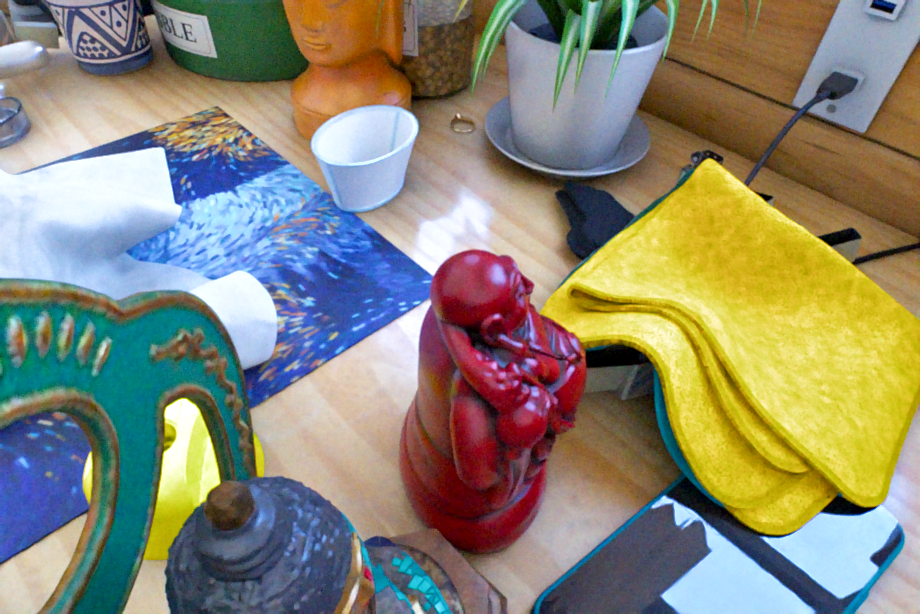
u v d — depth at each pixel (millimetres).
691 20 442
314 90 435
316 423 284
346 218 389
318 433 281
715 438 253
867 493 251
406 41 465
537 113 401
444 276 178
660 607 222
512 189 419
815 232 397
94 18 478
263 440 277
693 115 477
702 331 260
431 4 489
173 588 89
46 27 515
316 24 384
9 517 247
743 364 267
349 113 400
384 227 386
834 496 250
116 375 108
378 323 328
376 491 262
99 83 504
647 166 445
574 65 361
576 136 404
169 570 91
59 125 457
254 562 85
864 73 374
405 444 248
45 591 229
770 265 316
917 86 361
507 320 179
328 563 94
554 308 295
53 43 525
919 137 373
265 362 307
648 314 266
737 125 454
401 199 407
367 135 413
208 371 148
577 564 234
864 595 230
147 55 526
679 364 250
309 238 374
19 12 833
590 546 248
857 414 275
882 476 261
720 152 462
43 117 464
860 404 280
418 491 241
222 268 353
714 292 326
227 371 162
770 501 246
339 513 104
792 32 397
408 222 391
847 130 403
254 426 282
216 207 393
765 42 412
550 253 374
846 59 377
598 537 251
